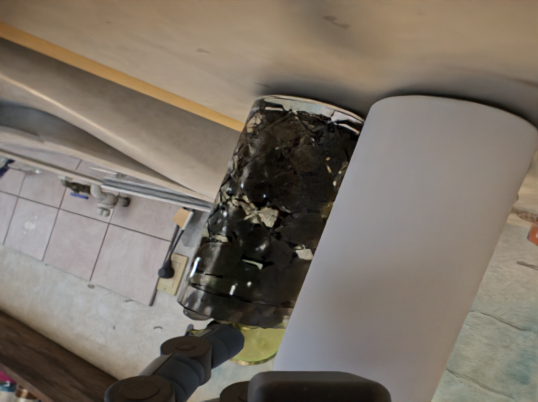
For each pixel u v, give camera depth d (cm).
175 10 18.0
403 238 20.6
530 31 13.8
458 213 20.5
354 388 6.9
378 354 21.0
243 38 19.3
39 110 43.9
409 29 15.4
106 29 22.0
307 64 20.7
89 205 147.7
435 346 21.7
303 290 23.5
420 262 20.6
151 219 131.0
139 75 29.2
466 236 20.8
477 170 20.4
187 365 18.9
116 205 136.3
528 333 78.4
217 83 27.0
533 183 35.4
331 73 21.2
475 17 13.7
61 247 153.2
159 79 29.1
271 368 105.0
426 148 20.3
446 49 16.2
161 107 44.6
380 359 21.0
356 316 21.0
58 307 152.1
